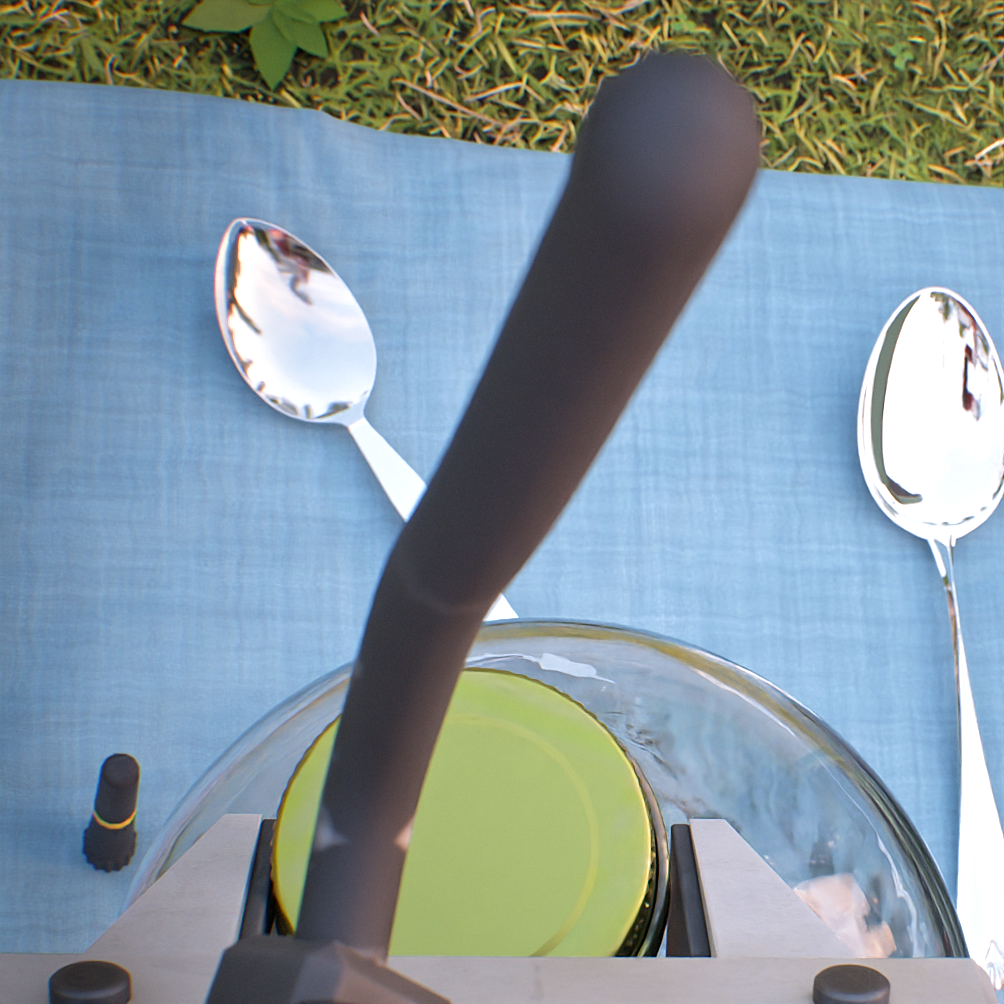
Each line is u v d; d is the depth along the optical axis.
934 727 0.784
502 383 0.093
